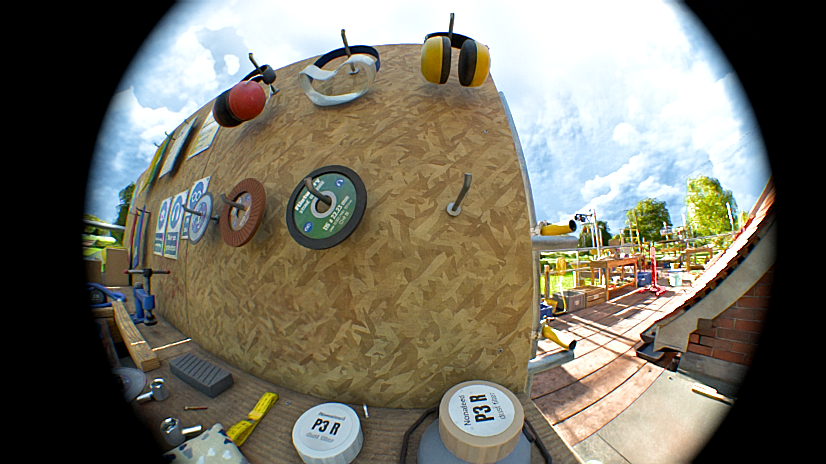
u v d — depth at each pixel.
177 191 0.187
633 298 1.717
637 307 1.378
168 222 0.168
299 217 0.163
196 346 0.132
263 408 0.101
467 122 0.248
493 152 0.241
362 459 0.083
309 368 0.172
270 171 0.214
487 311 0.203
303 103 0.241
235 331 0.166
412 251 0.210
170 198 0.176
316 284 0.194
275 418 0.098
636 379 0.445
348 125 0.235
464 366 0.189
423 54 0.171
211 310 0.164
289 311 0.184
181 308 0.147
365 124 0.236
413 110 0.246
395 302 0.199
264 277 0.188
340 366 0.178
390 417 0.152
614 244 3.464
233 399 0.089
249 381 0.137
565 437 0.347
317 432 0.091
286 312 0.184
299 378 0.167
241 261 0.187
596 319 1.503
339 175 0.177
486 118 0.253
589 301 2.135
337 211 0.167
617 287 2.038
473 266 0.211
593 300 2.068
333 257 0.202
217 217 0.189
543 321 0.516
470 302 0.204
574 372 0.793
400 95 0.251
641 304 1.408
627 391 0.409
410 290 0.202
